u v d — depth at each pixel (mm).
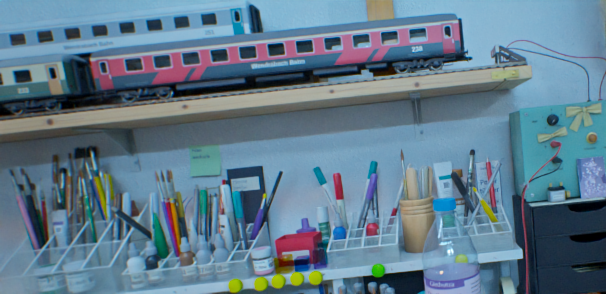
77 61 740
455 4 876
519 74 740
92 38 790
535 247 782
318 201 926
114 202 835
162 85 734
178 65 725
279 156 909
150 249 763
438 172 818
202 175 899
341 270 762
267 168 912
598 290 794
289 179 917
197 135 898
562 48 895
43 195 820
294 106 791
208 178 912
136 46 726
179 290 758
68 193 880
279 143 906
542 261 784
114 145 896
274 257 905
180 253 799
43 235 819
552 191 772
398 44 731
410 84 736
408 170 805
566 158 788
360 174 920
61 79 722
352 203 928
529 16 884
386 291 700
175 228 788
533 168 789
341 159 914
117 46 794
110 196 860
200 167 903
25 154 893
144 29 791
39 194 906
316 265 807
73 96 746
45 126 728
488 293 966
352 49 729
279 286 752
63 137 891
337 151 912
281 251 816
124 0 857
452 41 732
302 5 868
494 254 766
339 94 735
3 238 917
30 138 851
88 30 788
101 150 897
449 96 902
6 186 901
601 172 787
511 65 754
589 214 774
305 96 734
